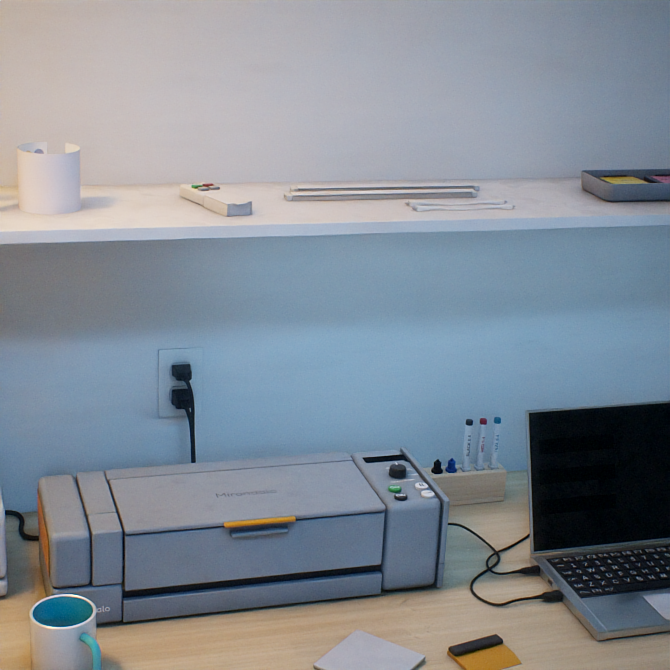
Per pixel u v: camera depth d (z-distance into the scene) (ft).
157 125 6.492
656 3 7.048
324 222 6.034
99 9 6.235
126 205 6.142
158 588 5.967
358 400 7.309
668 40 7.139
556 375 7.627
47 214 5.914
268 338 7.032
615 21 7.014
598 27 6.997
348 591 6.227
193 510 5.989
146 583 5.904
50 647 5.347
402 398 7.385
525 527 7.047
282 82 6.602
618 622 6.089
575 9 6.926
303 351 7.116
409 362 7.324
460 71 6.854
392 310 7.189
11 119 6.282
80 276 6.628
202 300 6.856
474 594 6.340
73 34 6.238
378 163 6.889
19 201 5.971
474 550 6.777
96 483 6.197
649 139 7.302
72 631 5.336
